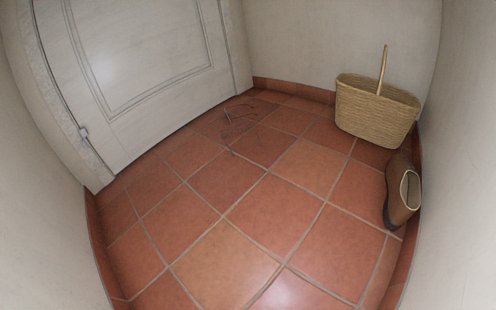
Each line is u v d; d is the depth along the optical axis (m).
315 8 0.542
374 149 0.532
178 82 0.718
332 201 0.424
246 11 0.764
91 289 0.190
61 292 0.107
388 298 0.186
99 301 0.183
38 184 0.213
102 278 0.250
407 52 0.389
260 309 0.262
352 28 0.499
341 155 0.542
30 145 0.224
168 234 0.420
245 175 0.544
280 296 0.277
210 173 0.573
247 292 0.294
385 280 0.234
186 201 0.499
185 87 0.755
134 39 0.480
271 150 0.612
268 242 0.376
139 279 0.318
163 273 0.336
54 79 0.302
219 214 0.454
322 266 0.308
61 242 0.201
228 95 0.982
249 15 0.773
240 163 0.587
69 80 0.349
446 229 0.137
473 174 0.104
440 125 0.273
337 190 0.446
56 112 0.341
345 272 0.283
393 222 0.300
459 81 0.163
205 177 0.563
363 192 0.420
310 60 0.740
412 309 0.105
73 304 0.113
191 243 0.396
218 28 0.729
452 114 0.205
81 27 0.295
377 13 0.381
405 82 0.467
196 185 0.542
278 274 0.315
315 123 0.697
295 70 0.836
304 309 0.245
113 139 0.578
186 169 0.605
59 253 0.172
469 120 0.130
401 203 0.276
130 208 0.499
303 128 0.682
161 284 0.313
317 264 0.314
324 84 0.771
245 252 0.365
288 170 0.532
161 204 0.500
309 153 0.572
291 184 0.491
